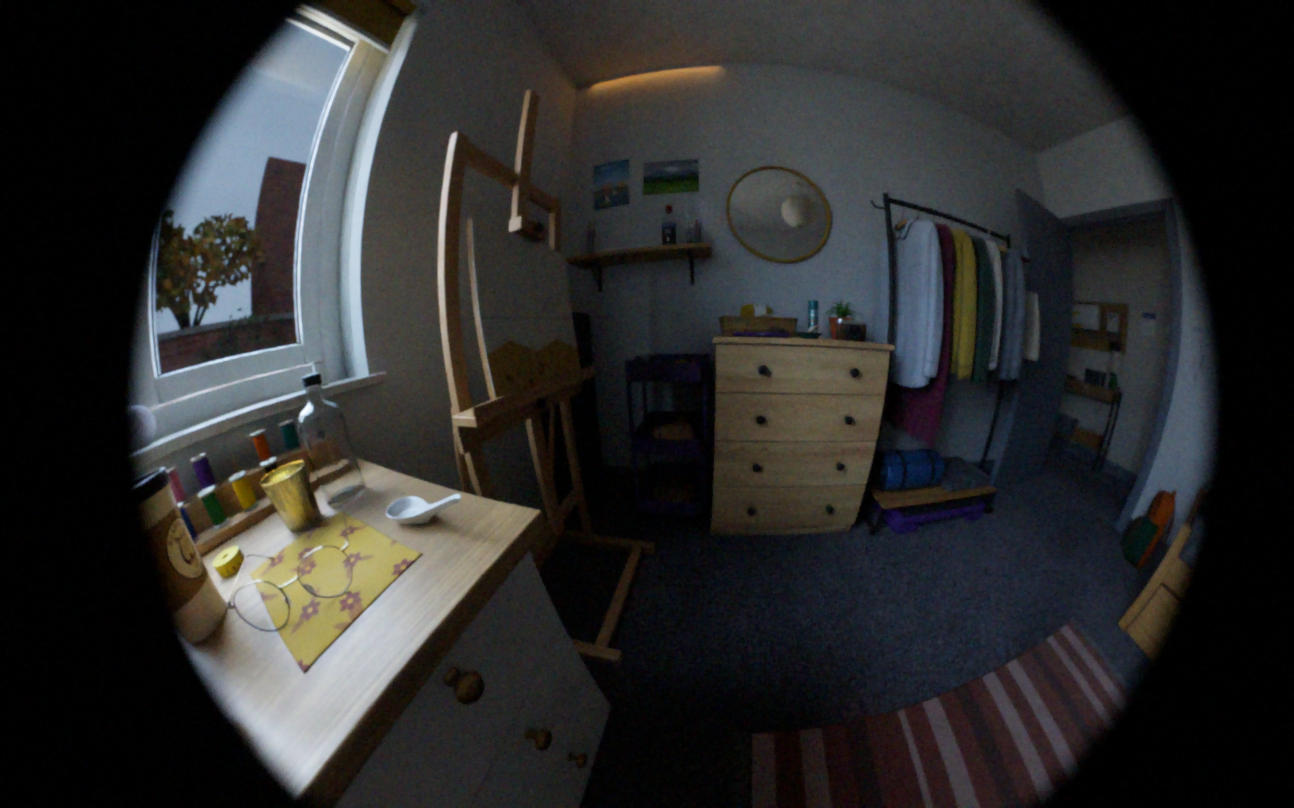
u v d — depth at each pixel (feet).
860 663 1.703
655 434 4.058
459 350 1.526
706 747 1.217
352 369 1.447
